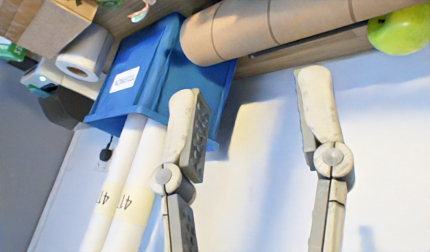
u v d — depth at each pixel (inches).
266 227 24.94
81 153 56.50
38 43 28.86
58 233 50.87
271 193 25.78
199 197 31.43
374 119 22.15
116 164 28.44
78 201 50.12
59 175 58.25
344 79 24.99
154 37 26.81
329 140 4.69
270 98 29.72
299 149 25.48
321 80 5.20
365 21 21.17
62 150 60.46
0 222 54.29
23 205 56.37
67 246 47.06
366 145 21.87
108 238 24.56
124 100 26.32
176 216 4.80
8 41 32.56
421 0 14.33
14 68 56.31
